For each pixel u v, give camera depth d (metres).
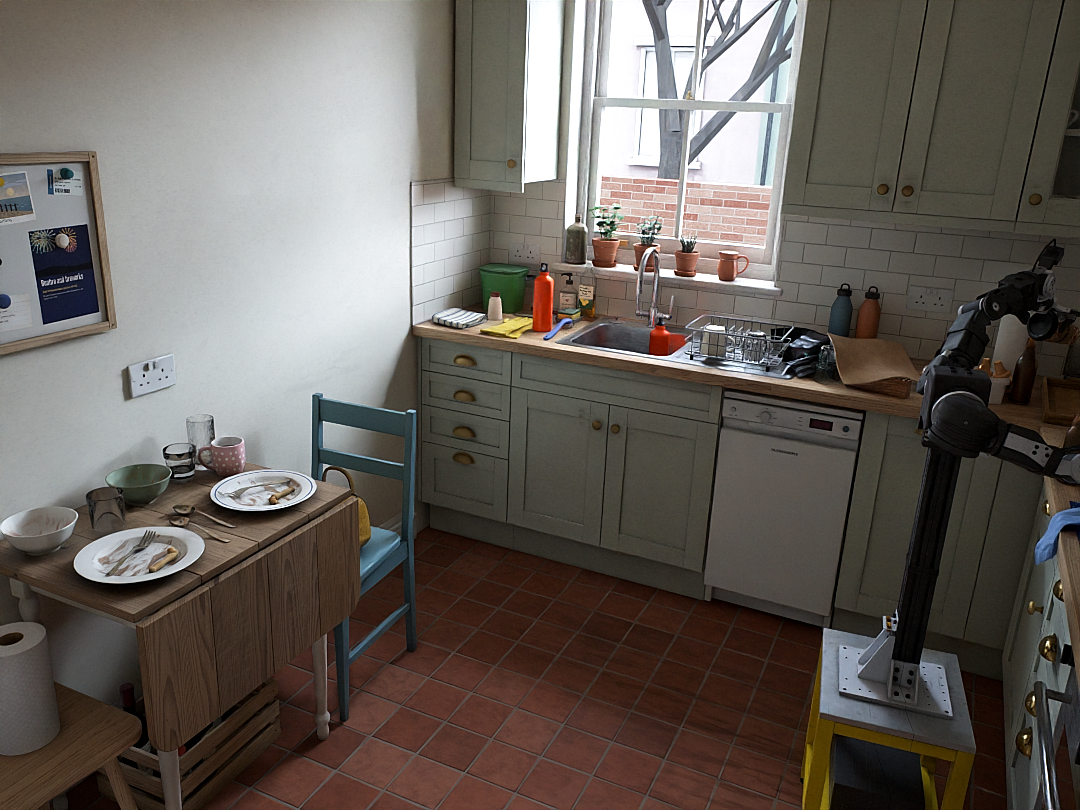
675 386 3.065
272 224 2.653
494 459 3.481
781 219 3.429
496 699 2.730
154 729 1.834
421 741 2.540
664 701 2.754
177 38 2.238
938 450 1.888
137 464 2.288
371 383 3.259
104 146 2.104
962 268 3.097
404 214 3.264
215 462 2.385
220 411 2.592
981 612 2.823
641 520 3.277
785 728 2.656
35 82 1.929
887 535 2.894
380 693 2.736
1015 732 2.262
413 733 2.570
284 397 2.836
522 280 3.683
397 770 2.428
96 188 2.082
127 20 2.103
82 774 1.780
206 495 2.286
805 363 2.958
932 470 1.906
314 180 2.788
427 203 3.375
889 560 2.914
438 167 3.416
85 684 2.327
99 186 2.089
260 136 2.549
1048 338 2.306
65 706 1.947
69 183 2.027
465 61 3.346
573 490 3.370
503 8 3.234
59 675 2.249
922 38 2.684
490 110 3.365
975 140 2.702
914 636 2.026
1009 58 2.610
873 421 2.806
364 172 3.008
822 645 2.257
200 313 2.459
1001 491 2.698
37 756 1.801
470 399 3.431
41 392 2.066
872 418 2.805
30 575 1.884
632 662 2.939
